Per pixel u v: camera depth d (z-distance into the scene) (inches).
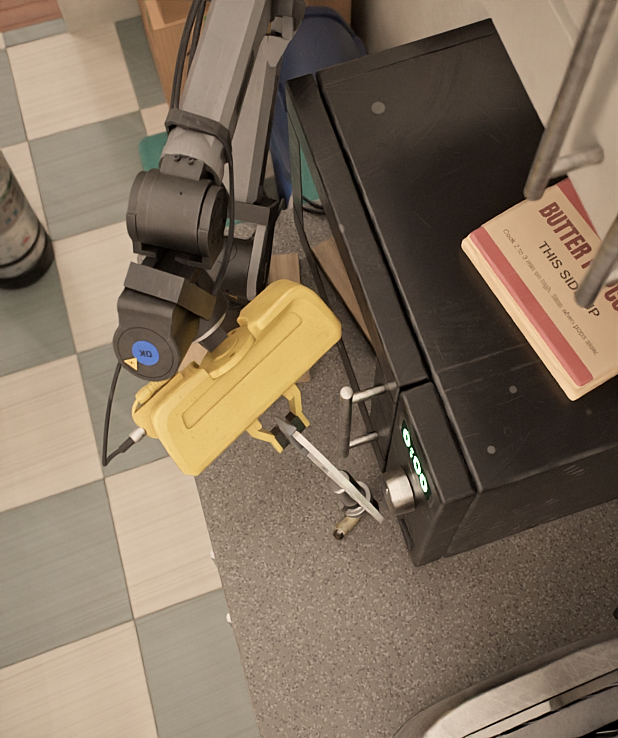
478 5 56.04
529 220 30.46
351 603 36.53
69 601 72.46
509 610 36.30
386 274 30.92
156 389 30.62
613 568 36.88
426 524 31.13
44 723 68.97
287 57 70.18
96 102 92.18
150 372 28.16
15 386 79.96
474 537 34.38
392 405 31.09
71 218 86.77
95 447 77.55
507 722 27.68
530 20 22.05
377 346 30.75
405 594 36.62
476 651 35.71
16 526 74.97
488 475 27.94
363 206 32.48
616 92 19.05
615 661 28.35
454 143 32.90
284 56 70.41
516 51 23.28
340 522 37.27
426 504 30.10
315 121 33.54
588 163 20.26
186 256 29.23
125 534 74.47
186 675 70.01
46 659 70.76
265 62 34.17
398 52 34.61
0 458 77.35
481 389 29.07
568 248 29.99
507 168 32.42
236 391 31.17
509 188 32.08
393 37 75.01
